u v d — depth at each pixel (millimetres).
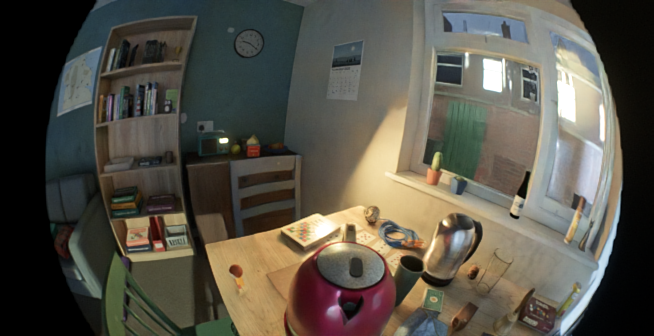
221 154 1367
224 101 1408
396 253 652
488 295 390
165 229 1173
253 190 936
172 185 1245
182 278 981
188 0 782
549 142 448
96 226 449
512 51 507
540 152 499
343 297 222
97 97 409
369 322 215
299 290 252
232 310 332
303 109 1616
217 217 1271
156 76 894
